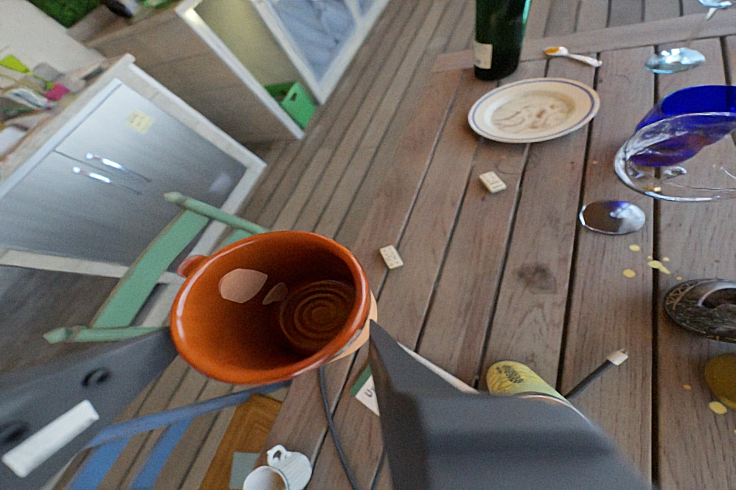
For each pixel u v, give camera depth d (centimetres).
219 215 54.2
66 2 132.0
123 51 142.3
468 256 38.8
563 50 51.0
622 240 33.5
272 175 181.8
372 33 231.8
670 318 28.6
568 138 42.6
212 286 11.9
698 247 30.7
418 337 36.3
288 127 177.8
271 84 195.0
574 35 52.9
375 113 177.5
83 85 107.7
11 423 6.1
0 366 99.7
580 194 39.2
